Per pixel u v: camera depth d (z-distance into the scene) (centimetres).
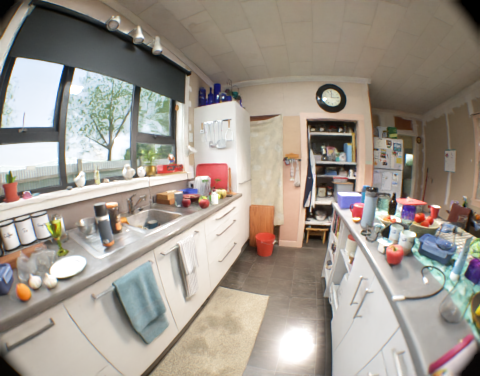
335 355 56.4
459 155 112.7
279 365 69.9
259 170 246.1
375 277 49.5
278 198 240.0
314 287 148.8
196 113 199.3
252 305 132.8
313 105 204.0
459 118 97.4
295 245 242.3
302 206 230.1
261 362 74.1
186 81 175.6
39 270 31.2
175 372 61.9
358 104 180.6
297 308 123.8
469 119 75.6
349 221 96.5
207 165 204.2
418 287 28.6
